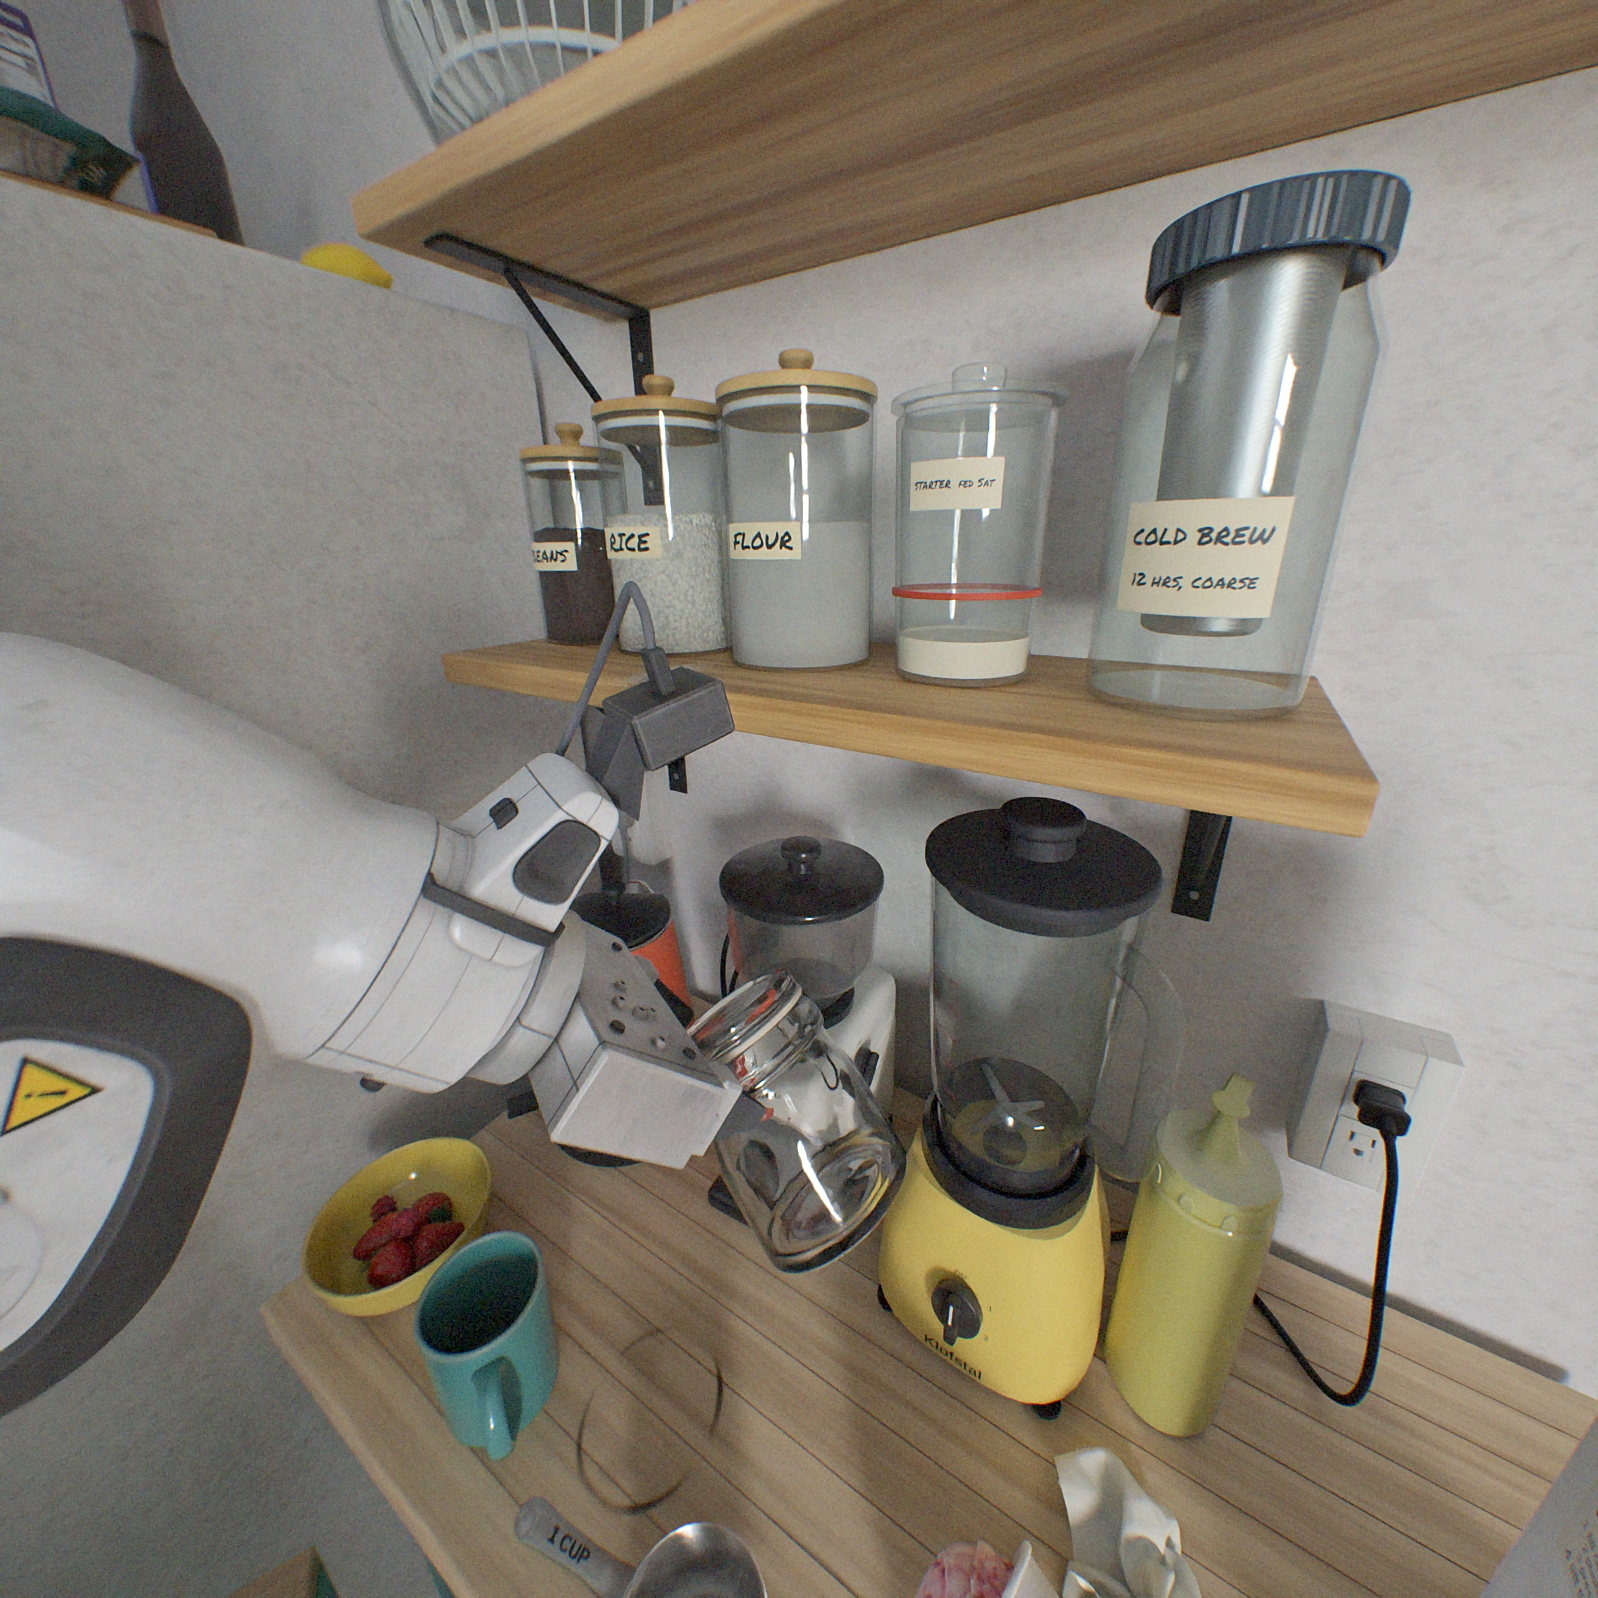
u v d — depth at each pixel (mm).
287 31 789
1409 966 462
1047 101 336
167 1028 163
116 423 428
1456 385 370
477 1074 248
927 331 508
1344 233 264
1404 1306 530
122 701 172
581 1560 351
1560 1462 428
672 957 646
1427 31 292
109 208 411
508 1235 476
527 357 660
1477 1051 455
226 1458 587
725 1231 578
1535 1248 471
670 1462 433
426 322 576
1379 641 420
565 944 260
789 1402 463
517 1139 670
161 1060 160
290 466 510
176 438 453
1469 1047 457
